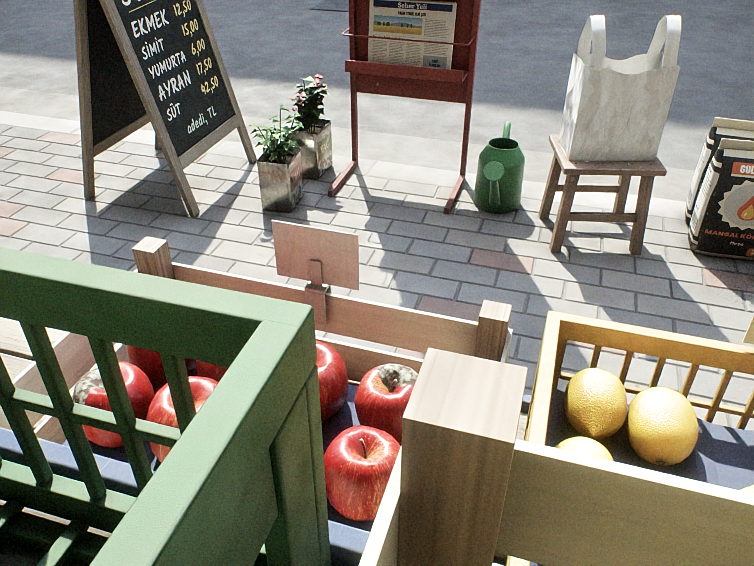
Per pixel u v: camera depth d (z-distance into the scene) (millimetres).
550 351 544
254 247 2118
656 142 1918
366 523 495
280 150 2208
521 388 158
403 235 2178
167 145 2154
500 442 145
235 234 2186
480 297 1891
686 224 2232
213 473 140
